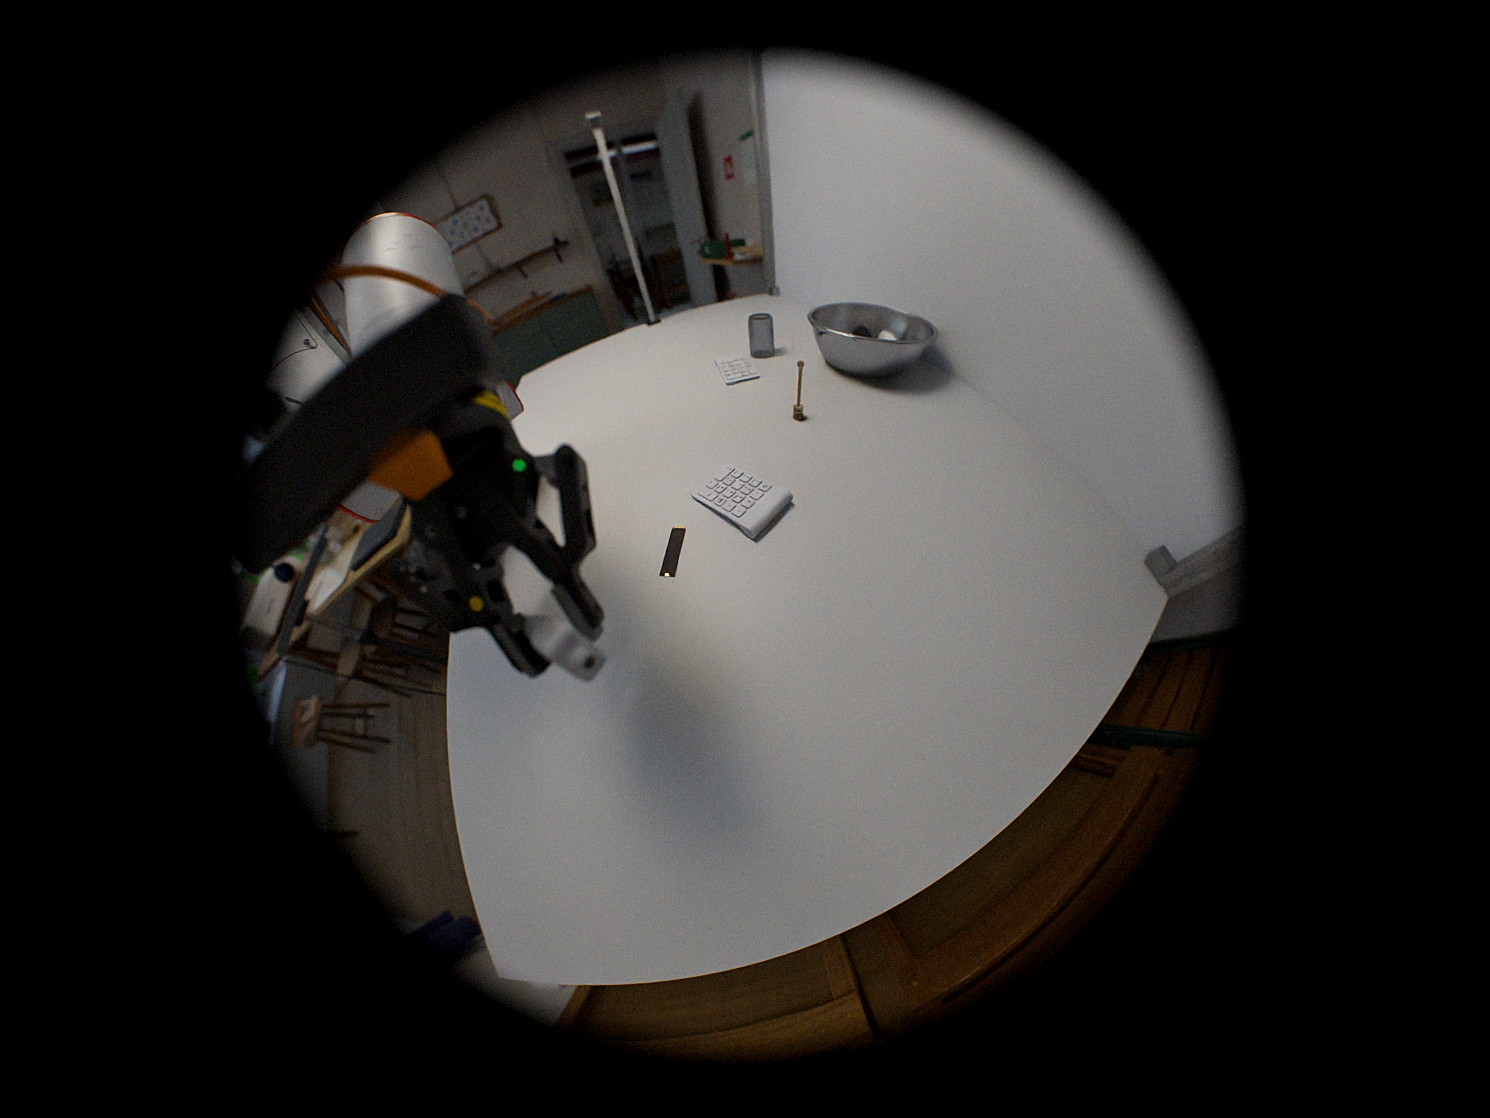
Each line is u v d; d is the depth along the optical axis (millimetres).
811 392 520
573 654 118
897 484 378
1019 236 230
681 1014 205
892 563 318
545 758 246
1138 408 206
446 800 790
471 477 110
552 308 1726
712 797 220
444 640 1236
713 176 1149
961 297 400
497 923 138
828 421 466
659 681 282
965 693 234
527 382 834
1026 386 379
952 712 228
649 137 1964
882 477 387
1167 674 290
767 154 515
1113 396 237
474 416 98
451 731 261
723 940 146
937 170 251
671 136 954
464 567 106
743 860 188
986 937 160
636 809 218
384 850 584
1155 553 230
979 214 258
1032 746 191
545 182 1079
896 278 507
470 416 96
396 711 1019
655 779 232
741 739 246
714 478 408
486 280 1402
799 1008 189
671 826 208
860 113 248
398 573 97
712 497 383
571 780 233
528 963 116
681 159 1060
